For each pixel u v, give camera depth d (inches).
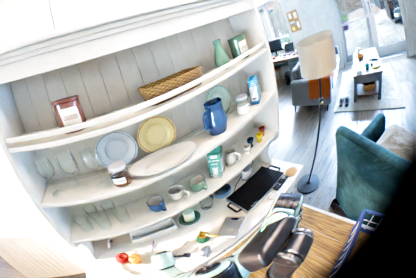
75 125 20.88
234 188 26.60
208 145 23.91
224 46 37.97
